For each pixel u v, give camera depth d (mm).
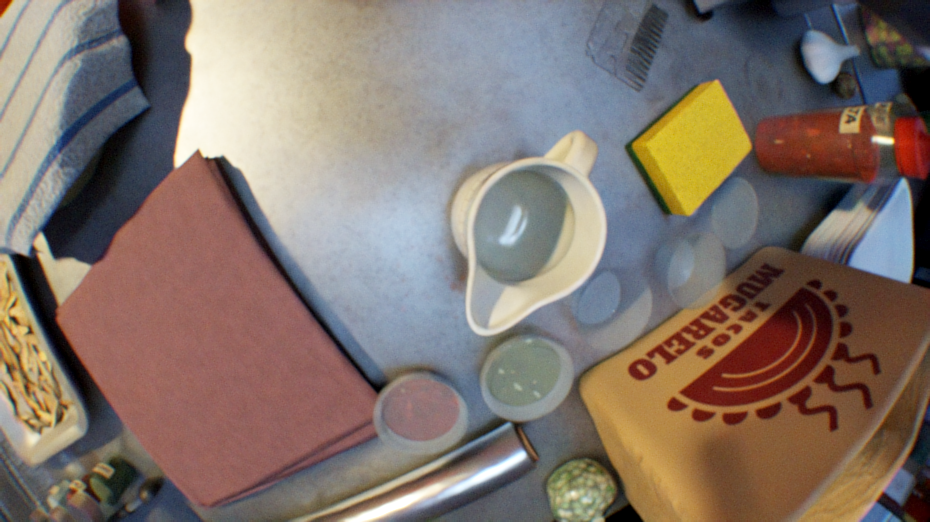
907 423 151
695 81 260
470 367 278
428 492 253
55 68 130
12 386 209
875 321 148
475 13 231
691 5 247
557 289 180
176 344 230
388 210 250
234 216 222
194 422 243
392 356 269
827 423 127
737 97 267
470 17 231
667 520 192
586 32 242
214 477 254
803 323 195
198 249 222
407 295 262
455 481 253
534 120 251
